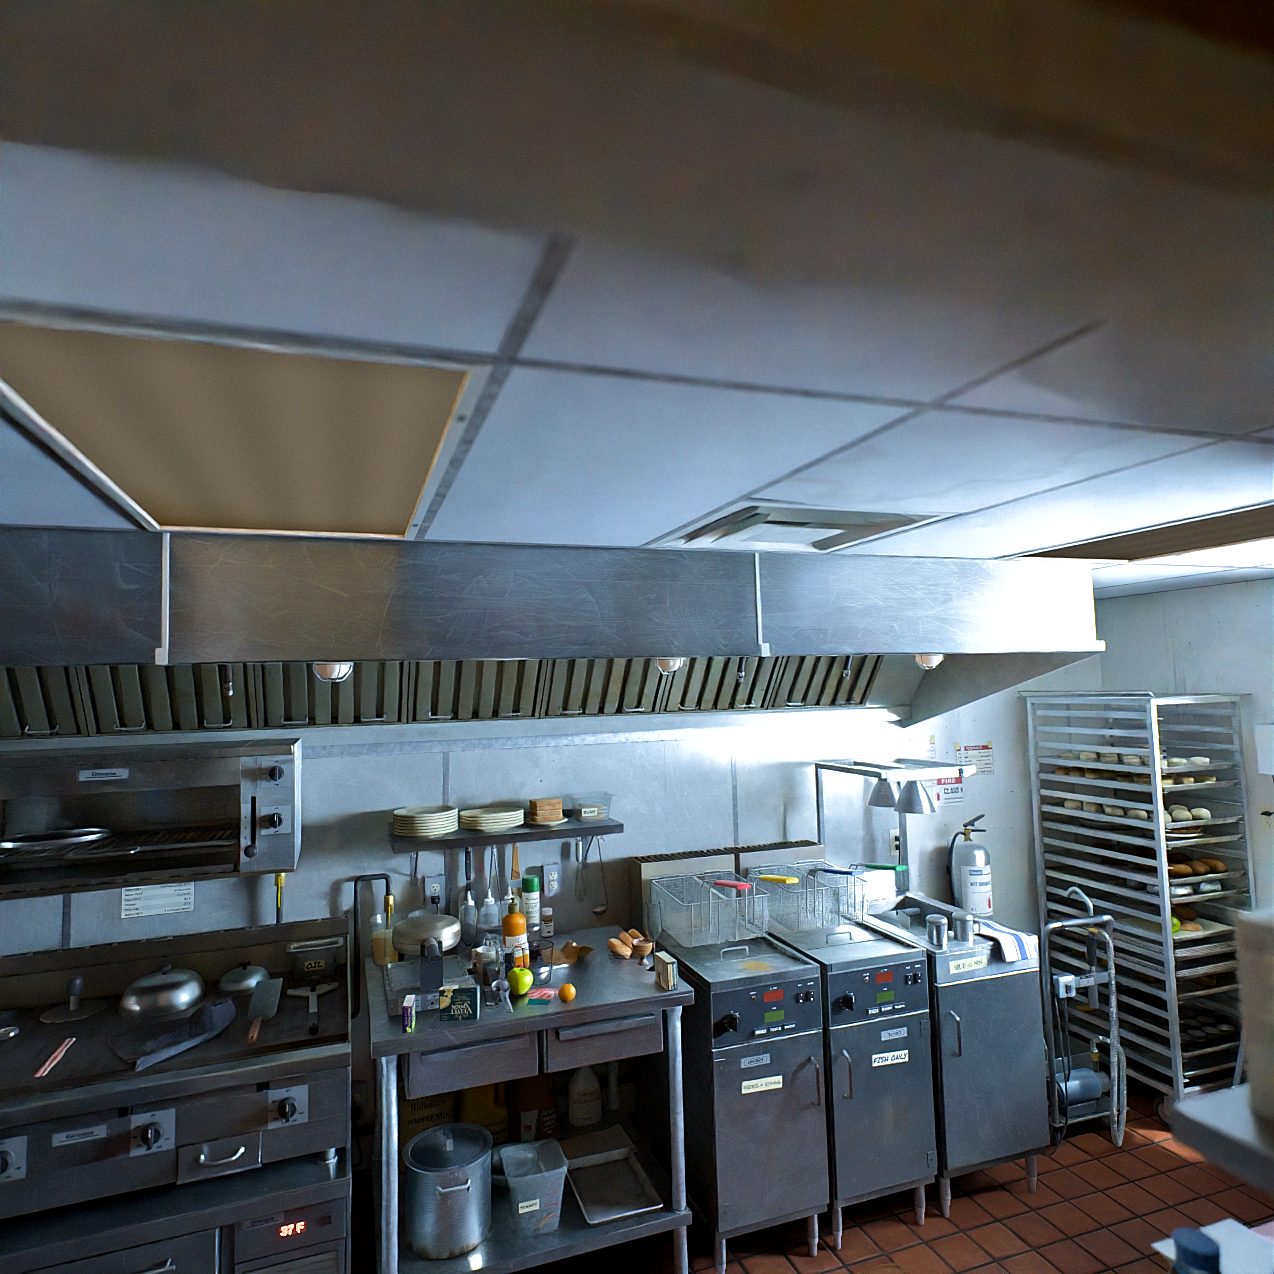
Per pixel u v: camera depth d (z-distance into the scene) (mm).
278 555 2028
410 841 2895
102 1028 2391
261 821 2502
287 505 1727
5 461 1343
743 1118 2590
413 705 3077
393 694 2983
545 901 3273
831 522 2006
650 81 298
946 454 1441
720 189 363
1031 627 2807
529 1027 2393
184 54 281
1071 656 2987
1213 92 363
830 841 3723
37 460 1346
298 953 2729
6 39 274
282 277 772
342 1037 2300
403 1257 2376
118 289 791
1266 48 395
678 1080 2564
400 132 322
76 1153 2002
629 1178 2710
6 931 2686
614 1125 3015
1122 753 3973
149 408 1132
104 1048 2255
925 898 3563
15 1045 2296
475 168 345
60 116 310
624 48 283
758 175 354
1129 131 345
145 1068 2141
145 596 1927
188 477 1490
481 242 721
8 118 311
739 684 3456
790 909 3263
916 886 3860
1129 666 4176
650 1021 2512
